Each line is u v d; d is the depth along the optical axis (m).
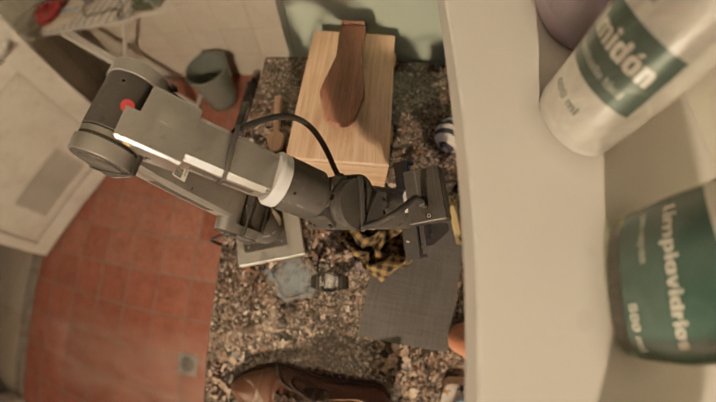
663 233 0.111
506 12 0.239
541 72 0.211
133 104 0.216
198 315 1.310
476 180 0.173
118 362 1.162
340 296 0.561
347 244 0.570
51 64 1.363
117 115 0.204
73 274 1.325
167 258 1.416
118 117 0.205
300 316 0.543
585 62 0.144
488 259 0.154
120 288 1.327
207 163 0.247
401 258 0.552
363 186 0.333
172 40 1.600
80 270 1.340
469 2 0.241
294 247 0.582
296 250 0.580
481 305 0.144
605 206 0.167
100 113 0.197
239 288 0.558
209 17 1.463
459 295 0.566
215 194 0.389
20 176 1.050
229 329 0.524
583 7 0.186
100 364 1.141
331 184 0.335
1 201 0.980
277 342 0.520
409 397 0.484
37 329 1.154
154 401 1.105
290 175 0.290
